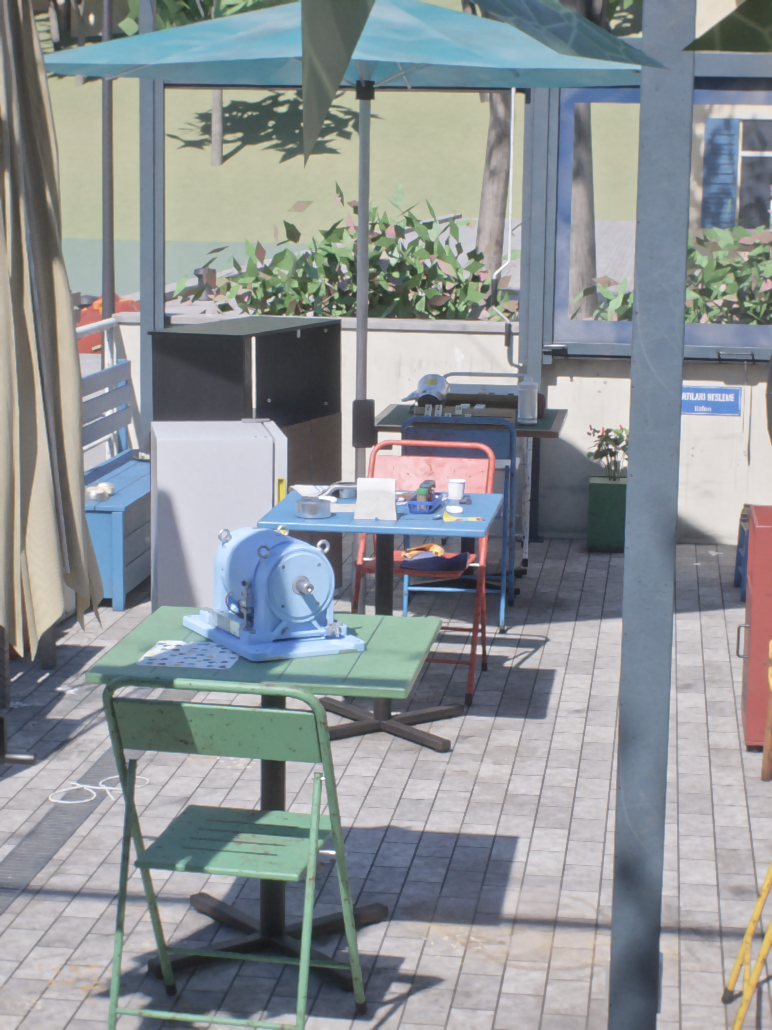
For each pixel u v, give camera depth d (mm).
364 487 6490
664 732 2915
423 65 8564
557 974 4828
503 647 8038
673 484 2857
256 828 4409
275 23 7173
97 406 9496
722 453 10185
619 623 8484
